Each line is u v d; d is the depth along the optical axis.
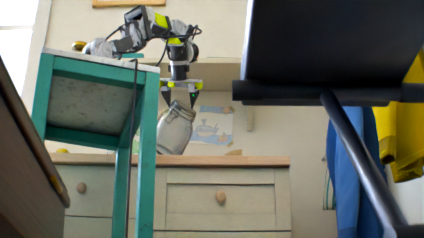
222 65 2.105
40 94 1.200
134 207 1.677
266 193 1.709
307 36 0.775
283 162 1.721
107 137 1.646
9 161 0.493
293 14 0.729
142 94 1.326
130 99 1.449
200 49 2.366
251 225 1.660
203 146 2.192
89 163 1.716
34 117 1.175
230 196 1.704
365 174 0.605
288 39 0.783
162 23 1.779
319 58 0.827
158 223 1.658
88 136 1.625
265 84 0.873
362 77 0.876
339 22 0.743
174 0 2.466
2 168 0.471
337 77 0.877
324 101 0.838
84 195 1.688
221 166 1.727
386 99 0.878
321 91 0.870
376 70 0.856
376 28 0.753
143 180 1.214
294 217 2.081
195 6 2.454
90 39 2.382
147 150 1.244
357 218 1.407
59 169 1.720
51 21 2.420
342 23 0.745
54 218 0.693
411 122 1.080
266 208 1.690
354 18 0.734
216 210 1.686
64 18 2.426
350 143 0.681
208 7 2.453
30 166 0.572
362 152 0.648
